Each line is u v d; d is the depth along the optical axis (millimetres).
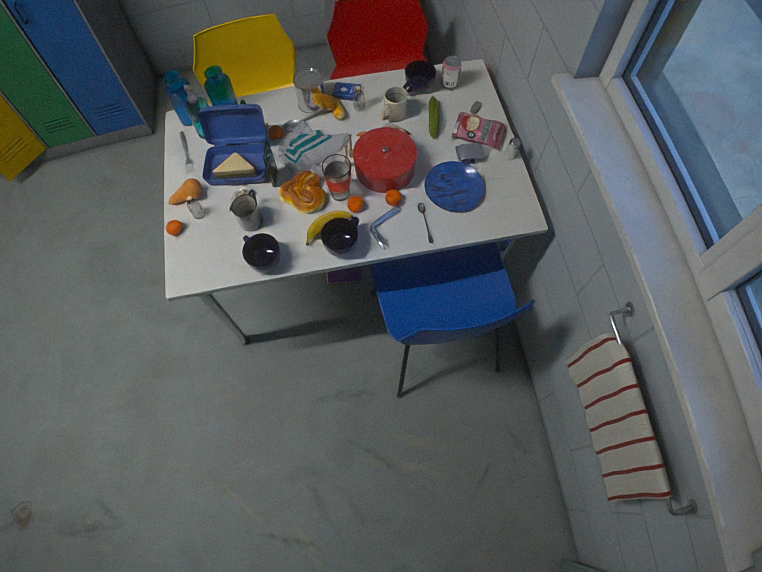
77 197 2498
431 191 1606
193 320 2237
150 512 1926
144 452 2018
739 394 955
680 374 986
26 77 2059
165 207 1612
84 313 2254
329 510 1936
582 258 1455
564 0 1221
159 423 2065
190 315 2246
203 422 2068
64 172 2563
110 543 1873
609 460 1316
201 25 2558
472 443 2028
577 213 1433
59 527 1890
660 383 1140
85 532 1886
